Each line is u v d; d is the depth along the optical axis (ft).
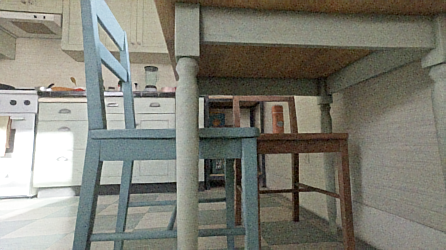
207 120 7.822
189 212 1.610
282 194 6.388
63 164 6.736
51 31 8.536
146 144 1.904
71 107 6.930
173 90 7.780
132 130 1.883
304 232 3.698
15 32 8.588
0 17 7.647
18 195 6.604
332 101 3.744
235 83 3.683
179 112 1.689
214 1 1.755
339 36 1.909
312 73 3.555
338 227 3.897
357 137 3.525
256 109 9.259
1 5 7.928
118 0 8.403
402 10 1.931
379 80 3.105
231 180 3.063
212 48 2.595
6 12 7.539
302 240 3.389
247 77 3.710
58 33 8.655
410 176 2.680
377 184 3.150
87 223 1.808
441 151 1.969
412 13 1.981
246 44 1.851
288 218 4.424
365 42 1.929
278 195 6.503
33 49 8.950
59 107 6.894
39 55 8.949
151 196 6.673
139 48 8.269
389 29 1.967
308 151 2.988
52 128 6.810
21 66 8.837
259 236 2.778
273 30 1.852
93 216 1.867
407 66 2.708
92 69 1.939
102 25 2.399
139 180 6.913
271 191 3.540
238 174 4.094
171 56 2.801
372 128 3.229
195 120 1.698
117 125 7.041
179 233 1.614
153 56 8.671
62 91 6.845
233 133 1.909
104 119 1.944
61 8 8.127
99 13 2.264
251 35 1.827
